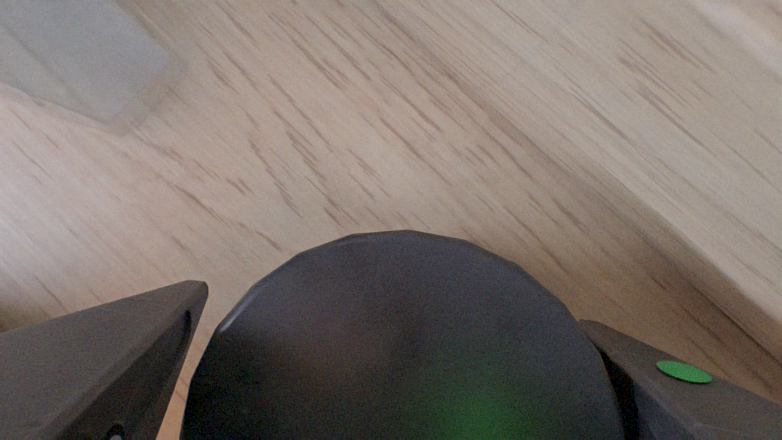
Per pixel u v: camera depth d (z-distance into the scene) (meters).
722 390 0.078
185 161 0.141
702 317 0.130
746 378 0.129
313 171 0.139
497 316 0.080
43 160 0.144
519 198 0.135
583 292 0.133
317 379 0.081
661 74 0.071
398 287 0.081
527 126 0.127
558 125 0.112
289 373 0.081
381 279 0.081
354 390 0.080
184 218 0.141
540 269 0.134
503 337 0.079
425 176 0.137
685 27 0.061
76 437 0.057
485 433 0.079
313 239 0.138
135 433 0.074
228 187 0.140
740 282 0.107
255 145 0.141
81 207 0.143
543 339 0.079
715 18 0.057
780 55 0.055
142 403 0.076
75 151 0.144
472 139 0.137
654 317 0.131
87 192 0.143
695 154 0.081
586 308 0.132
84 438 0.059
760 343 0.126
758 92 0.060
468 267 0.080
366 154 0.138
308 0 0.142
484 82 0.125
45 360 0.064
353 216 0.138
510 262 0.081
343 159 0.139
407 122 0.138
